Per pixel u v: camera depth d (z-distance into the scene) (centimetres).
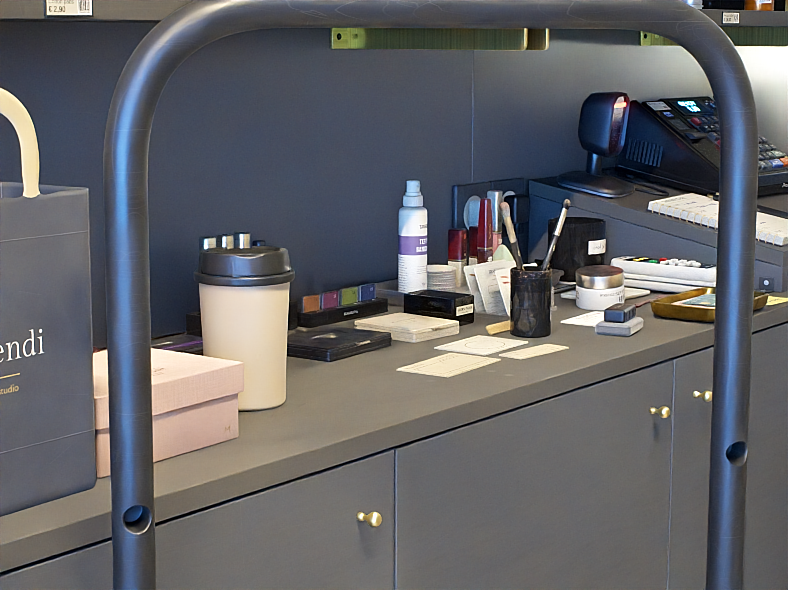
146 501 112.5
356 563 143.7
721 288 128.8
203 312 150.8
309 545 138.3
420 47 200.4
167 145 184.5
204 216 190.3
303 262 205.1
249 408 150.4
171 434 134.1
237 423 140.7
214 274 148.5
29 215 117.5
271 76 197.1
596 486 175.9
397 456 147.0
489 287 202.7
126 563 112.7
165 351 144.7
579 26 120.4
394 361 173.8
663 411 182.3
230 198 193.5
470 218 230.1
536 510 166.6
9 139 166.9
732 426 129.9
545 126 246.1
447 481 153.6
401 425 146.6
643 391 182.1
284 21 111.5
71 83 172.6
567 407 169.5
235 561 131.1
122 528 112.4
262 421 146.9
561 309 206.7
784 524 216.3
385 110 215.2
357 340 177.8
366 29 205.1
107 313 110.7
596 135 236.8
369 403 154.2
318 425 145.5
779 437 212.3
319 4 111.8
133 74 108.1
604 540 178.4
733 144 126.5
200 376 135.7
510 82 237.6
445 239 228.6
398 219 209.0
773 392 209.5
